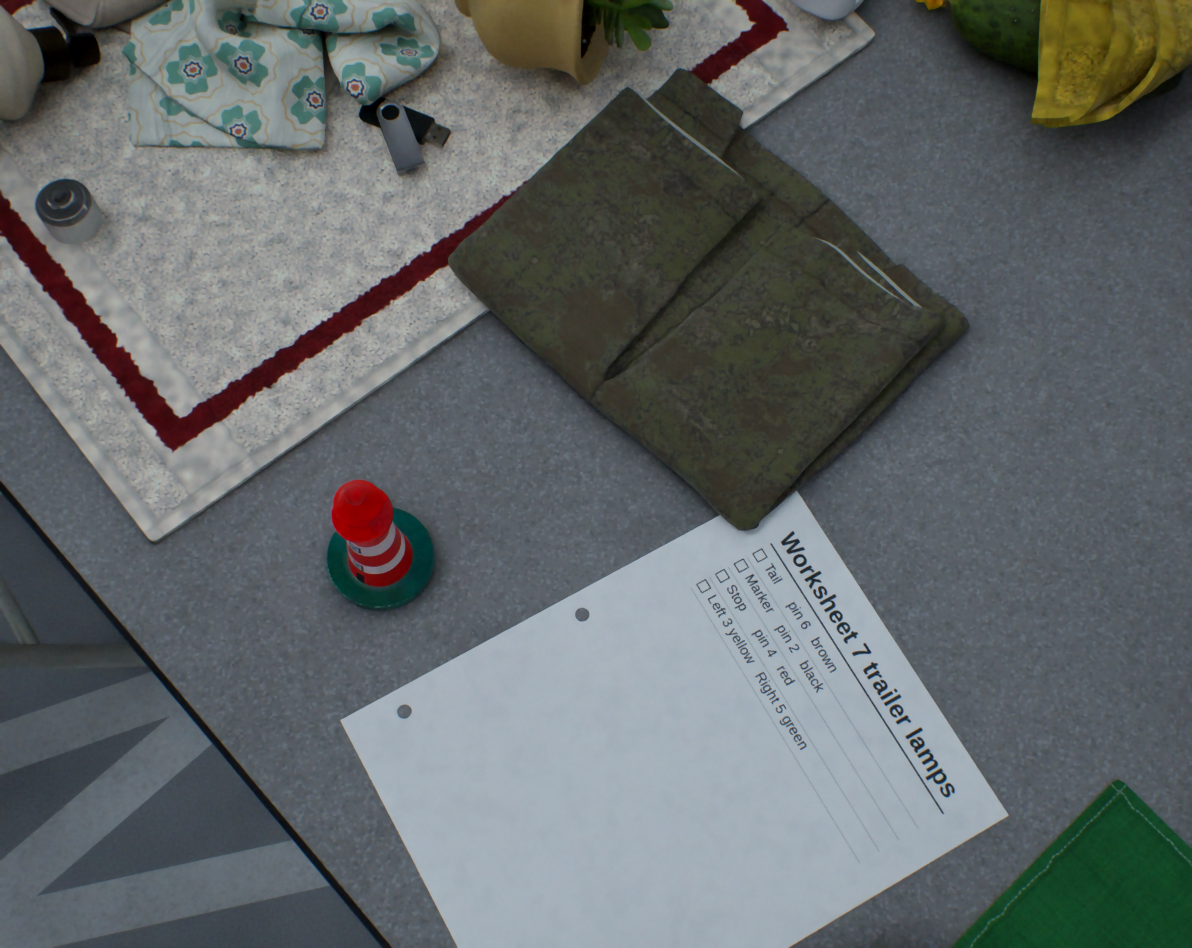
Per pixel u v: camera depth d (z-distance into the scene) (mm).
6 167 959
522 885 824
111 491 895
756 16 1003
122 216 949
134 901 1537
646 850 830
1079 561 888
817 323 920
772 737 851
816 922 819
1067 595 881
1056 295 944
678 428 889
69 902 1537
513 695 857
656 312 928
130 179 958
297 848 1556
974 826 837
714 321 924
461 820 835
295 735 849
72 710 1599
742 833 834
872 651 868
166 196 954
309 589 877
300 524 890
